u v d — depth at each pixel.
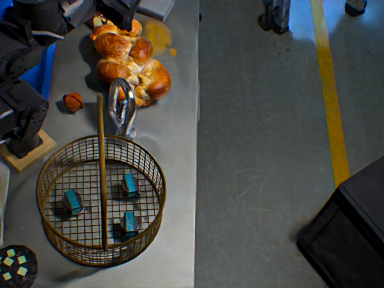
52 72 1.133
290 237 1.893
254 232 1.884
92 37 1.142
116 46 1.100
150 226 0.889
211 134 2.073
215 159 2.017
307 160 2.069
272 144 2.086
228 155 2.034
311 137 2.128
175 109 1.125
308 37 2.410
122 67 1.077
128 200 1.004
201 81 2.200
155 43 1.212
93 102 1.107
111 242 0.958
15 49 0.787
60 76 1.130
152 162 1.053
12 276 0.899
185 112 1.125
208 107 2.137
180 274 0.944
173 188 1.029
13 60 0.792
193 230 0.990
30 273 0.908
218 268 1.800
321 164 2.068
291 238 1.891
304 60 2.335
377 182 1.550
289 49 2.357
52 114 1.079
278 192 1.980
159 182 0.976
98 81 1.136
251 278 1.797
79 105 1.077
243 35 2.364
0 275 0.897
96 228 0.968
